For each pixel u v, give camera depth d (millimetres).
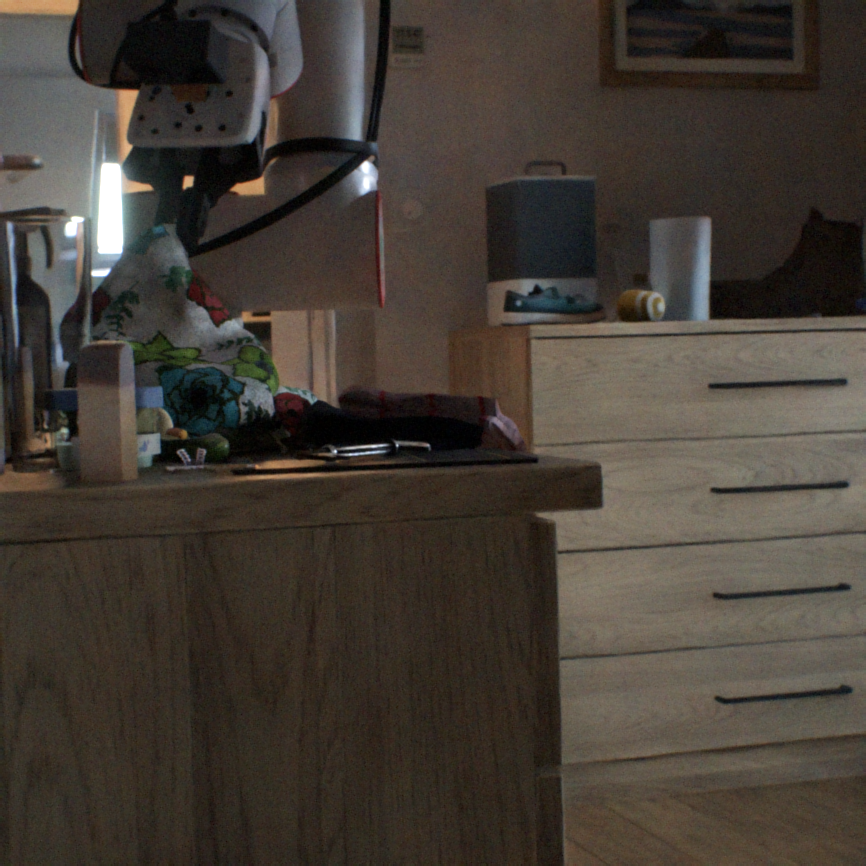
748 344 3348
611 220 3771
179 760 1007
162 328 1348
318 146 1778
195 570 1005
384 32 1805
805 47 3881
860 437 3424
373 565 1035
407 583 1042
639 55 3774
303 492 1022
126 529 993
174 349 1341
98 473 1022
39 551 980
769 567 3378
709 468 3335
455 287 3686
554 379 3239
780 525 3381
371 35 3616
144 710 1000
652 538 3306
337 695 1032
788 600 3392
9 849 981
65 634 986
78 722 990
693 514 3329
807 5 3873
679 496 3319
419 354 3669
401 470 1051
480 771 1059
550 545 1068
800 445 3388
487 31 3686
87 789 992
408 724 1045
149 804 1003
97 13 1558
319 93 1802
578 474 1070
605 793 3320
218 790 1014
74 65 1719
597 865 2921
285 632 1022
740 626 3365
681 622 3330
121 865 999
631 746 3309
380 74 1803
